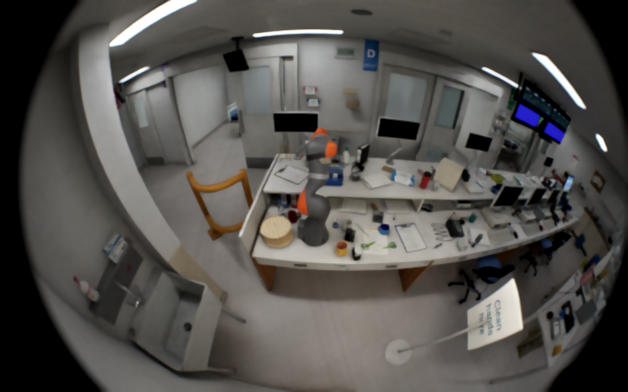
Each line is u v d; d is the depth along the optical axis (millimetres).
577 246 1444
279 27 1728
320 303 1769
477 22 598
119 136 558
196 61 2471
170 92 2796
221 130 5870
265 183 1791
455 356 1068
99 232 498
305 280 1995
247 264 2098
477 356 962
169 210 2682
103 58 289
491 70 1949
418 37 1602
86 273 317
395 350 1272
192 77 4080
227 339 1293
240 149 4635
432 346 1247
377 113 3215
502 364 698
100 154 442
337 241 1547
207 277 1412
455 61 2476
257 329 1455
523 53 612
